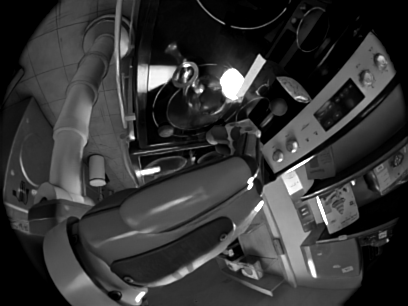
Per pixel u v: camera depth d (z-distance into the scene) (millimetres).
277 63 317
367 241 296
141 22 145
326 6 128
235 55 268
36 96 559
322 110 366
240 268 1784
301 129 462
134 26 644
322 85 353
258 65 311
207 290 1804
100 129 1356
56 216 118
